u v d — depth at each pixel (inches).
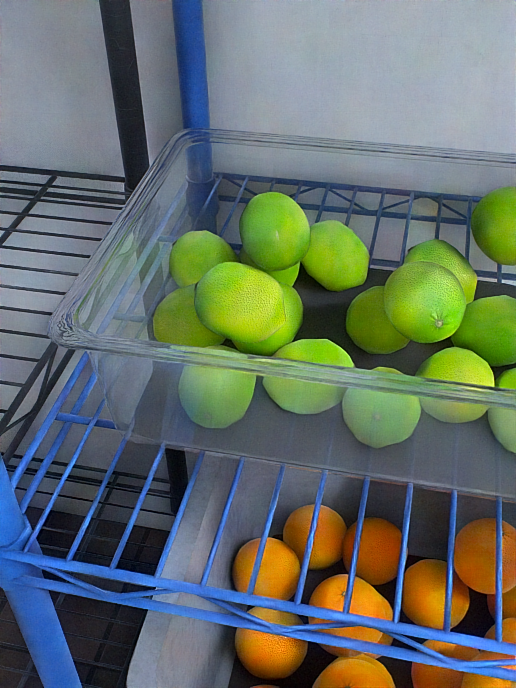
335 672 27.99
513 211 21.11
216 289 18.85
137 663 27.19
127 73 26.63
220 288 18.82
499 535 17.88
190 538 30.96
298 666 32.72
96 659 41.70
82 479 43.51
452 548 17.68
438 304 18.48
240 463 19.61
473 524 32.67
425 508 36.85
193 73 27.11
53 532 47.77
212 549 17.78
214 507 32.94
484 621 35.39
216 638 33.40
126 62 26.39
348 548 35.80
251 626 17.47
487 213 21.51
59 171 30.83
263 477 37.79
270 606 16.75
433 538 37.74
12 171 31.21
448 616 16.44
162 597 29.06
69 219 28.28
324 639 17.18
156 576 17.28
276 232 20.96
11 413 21.12
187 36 26.29
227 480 34.64
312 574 37.36
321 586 30.84
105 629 42.97
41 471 20.86
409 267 19.23
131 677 26.82
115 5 25.16
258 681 33.55
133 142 28.21
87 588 18.01
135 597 18.04
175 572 29.84
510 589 32.30
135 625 35.82
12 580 18.48
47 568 17.87
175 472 39.88
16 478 19.44
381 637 32.58
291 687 33.33
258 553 17.69
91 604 44.11
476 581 31.88
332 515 36.65
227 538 34.74
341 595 30.10
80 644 42.35
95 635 42.72
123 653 41.92
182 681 29.52
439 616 33.40
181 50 26.68
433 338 18.93
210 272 19.29
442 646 31.61
